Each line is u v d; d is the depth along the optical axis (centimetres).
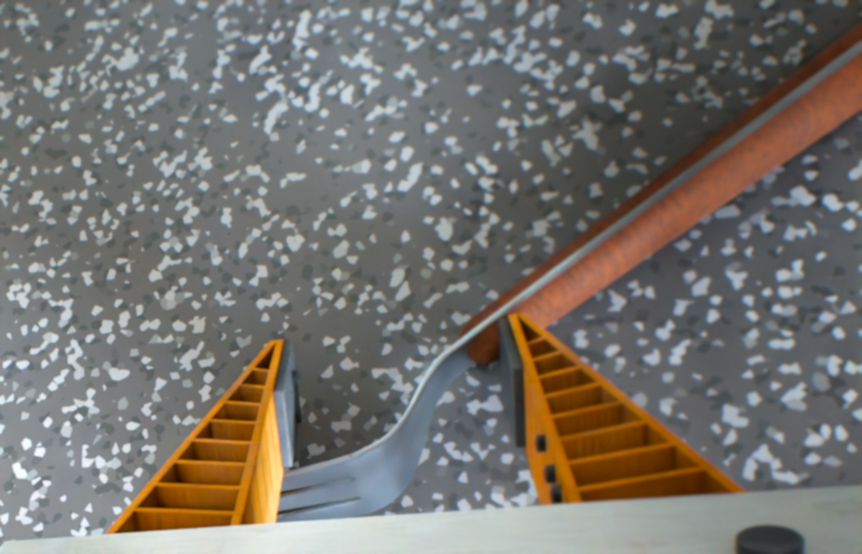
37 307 31.2
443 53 30.5
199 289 30.1
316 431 28.0
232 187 30.8
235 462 21.2
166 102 32.3
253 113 31.4
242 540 15.7
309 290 29.3
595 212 28.1
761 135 26.1
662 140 28.3
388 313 28.6
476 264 28.4
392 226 29.3
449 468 26.9
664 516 14.4
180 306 30.1
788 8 28.6
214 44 32.5
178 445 28.8
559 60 29.6
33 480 29.5
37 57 33.9
